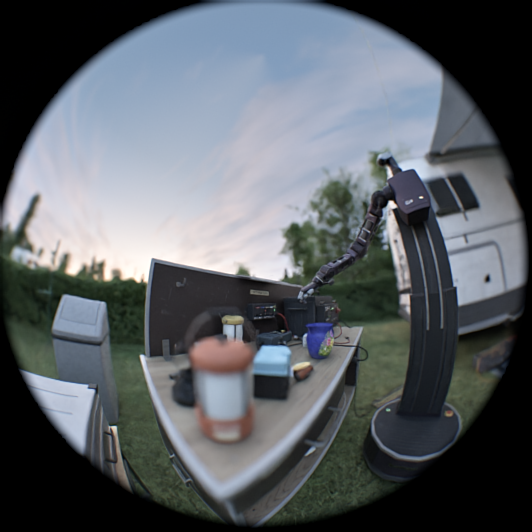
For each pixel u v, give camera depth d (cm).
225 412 12.2
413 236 52.4
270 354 29.1
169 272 46.1
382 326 320.9
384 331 267.3
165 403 16.1
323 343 41.8
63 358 23.1
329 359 40.8
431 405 20.3
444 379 21.9
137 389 75.3
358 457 24.0
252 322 71.6
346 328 85.7
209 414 12.1
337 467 22.2
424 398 25.6
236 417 12.5
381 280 407.2
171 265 47.0
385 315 375.4
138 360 130.3
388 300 381.5
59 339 25.1
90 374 33.3
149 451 22.8
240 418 12.6
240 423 12.0
